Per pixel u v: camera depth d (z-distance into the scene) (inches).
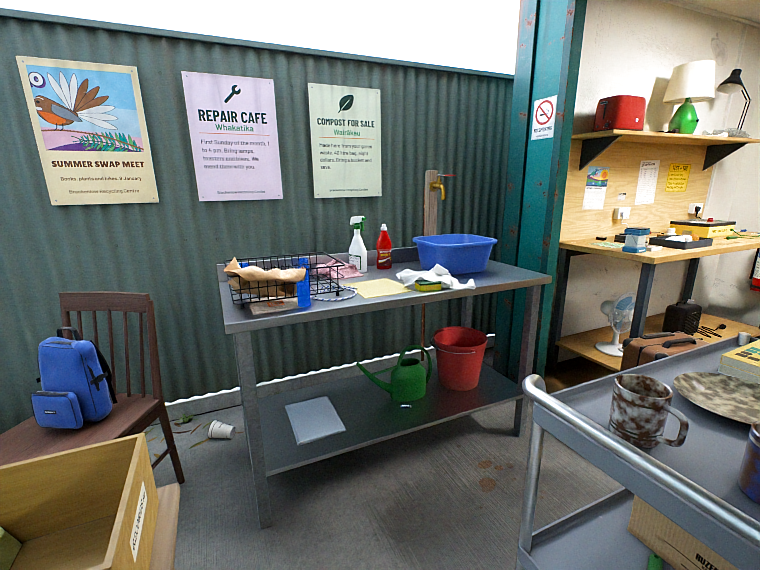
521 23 80.24
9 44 59.99
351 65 81.40
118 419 54.38
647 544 32.55
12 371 70.03
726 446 24.58
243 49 73.10
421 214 97.21
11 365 69.68
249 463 70.53
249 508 60.71
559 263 96.77
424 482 65.50
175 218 74.78
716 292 132.19
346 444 60.59
